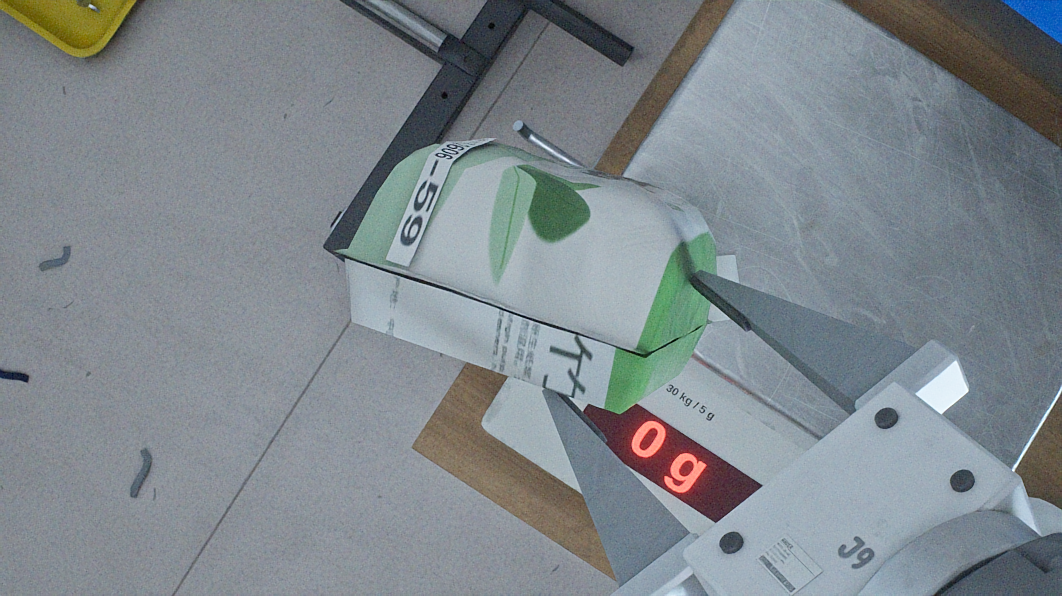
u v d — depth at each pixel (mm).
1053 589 319
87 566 1781
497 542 1783
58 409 1794
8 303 1802
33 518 1785
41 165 1814
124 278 1804
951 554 357
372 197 1705
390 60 1822
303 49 1823
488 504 1786
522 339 482
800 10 911
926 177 904
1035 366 897
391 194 492
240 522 1785
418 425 1792
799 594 381
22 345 1799
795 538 393
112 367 1797
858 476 398
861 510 390
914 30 1012
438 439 994
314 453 1790
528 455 953
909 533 378
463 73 1714
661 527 439
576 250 479
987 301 899
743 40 910
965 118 907
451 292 473
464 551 1782
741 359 897
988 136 906
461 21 1825
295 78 1820
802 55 909
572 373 481
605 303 474
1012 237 902
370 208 495
